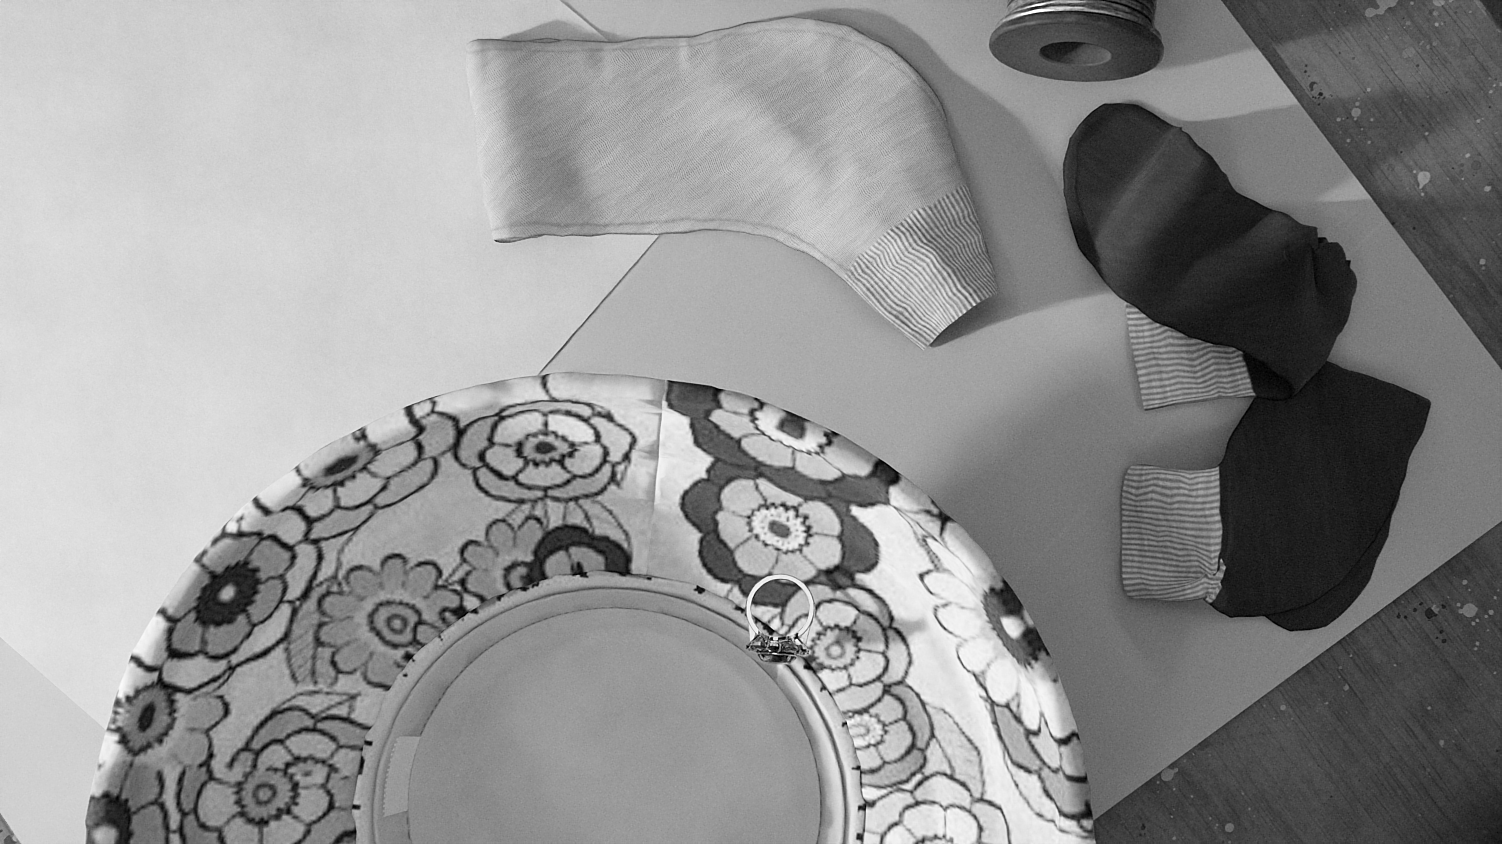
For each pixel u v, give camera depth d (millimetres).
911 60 505
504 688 481
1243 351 480
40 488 494
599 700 484
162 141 502
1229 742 490
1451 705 491
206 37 505
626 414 406
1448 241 503
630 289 499
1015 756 398
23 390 496
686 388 398
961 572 395
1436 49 507
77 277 499
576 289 499
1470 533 493
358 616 422
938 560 401
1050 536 493
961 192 489
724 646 466
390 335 498
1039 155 503
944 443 496
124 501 494
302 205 501
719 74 500
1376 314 499
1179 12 506
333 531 406
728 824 478
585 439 412
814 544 420
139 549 492
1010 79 505
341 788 421
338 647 421
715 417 400
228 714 404
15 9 506
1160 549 483
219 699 401
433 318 498
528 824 477
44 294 499
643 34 506
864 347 498
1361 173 504
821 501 411
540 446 413
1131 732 489
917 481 495
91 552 492
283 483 390
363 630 422
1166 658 490
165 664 385
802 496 413
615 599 444
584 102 498
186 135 503
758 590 417
